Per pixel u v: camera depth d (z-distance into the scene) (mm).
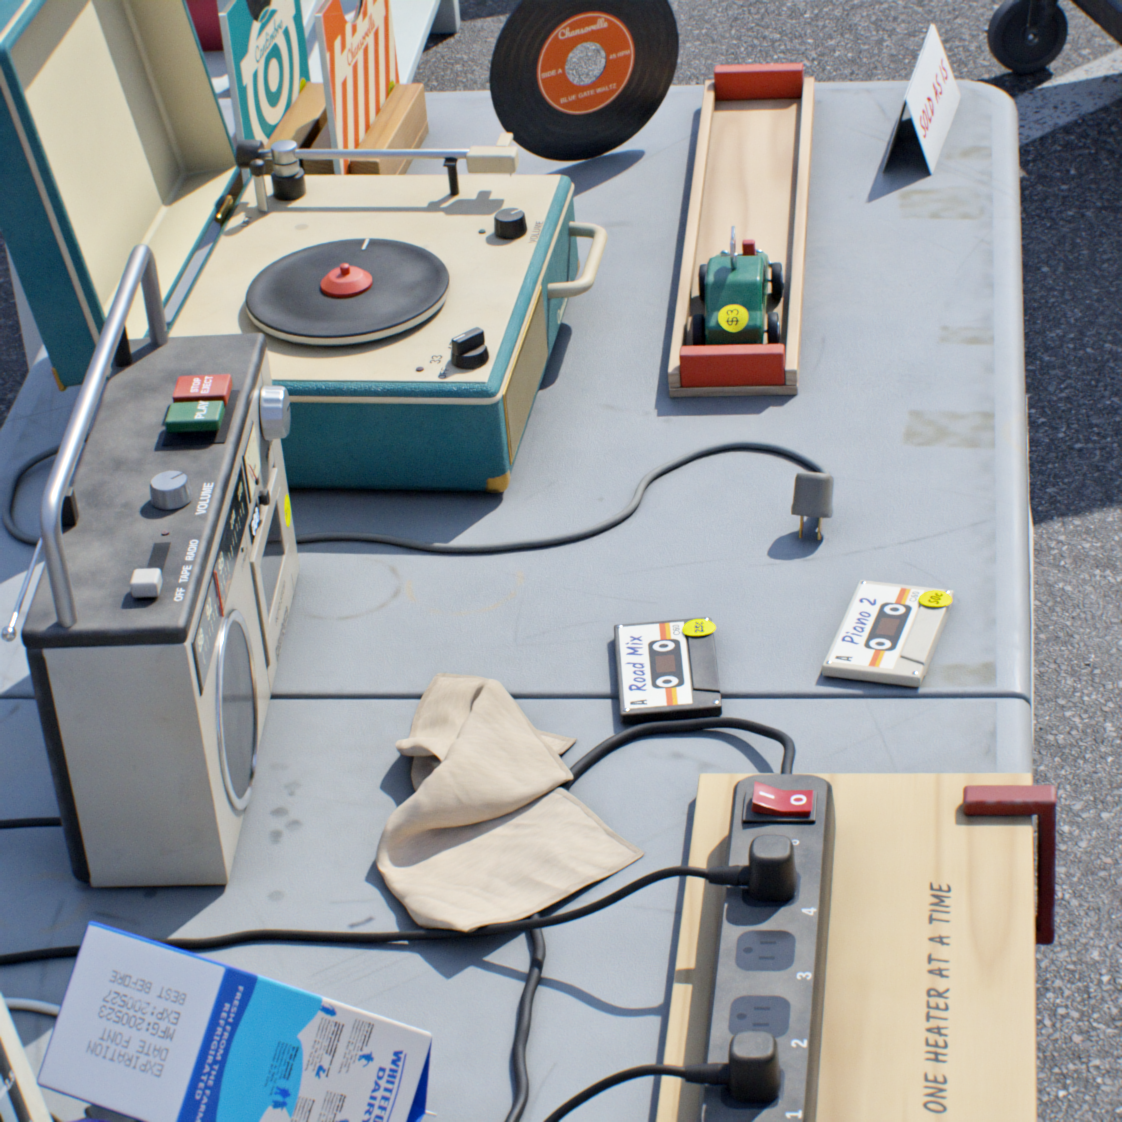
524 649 2083
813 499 2147
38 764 2018
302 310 2271
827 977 1766
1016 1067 1692
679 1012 1752
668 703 2002
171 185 2476
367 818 1945
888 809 1887
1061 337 3848
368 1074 1622
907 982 1757
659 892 1864
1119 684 3248
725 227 2538
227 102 2834
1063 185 4182
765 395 2329
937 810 1883
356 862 1910
